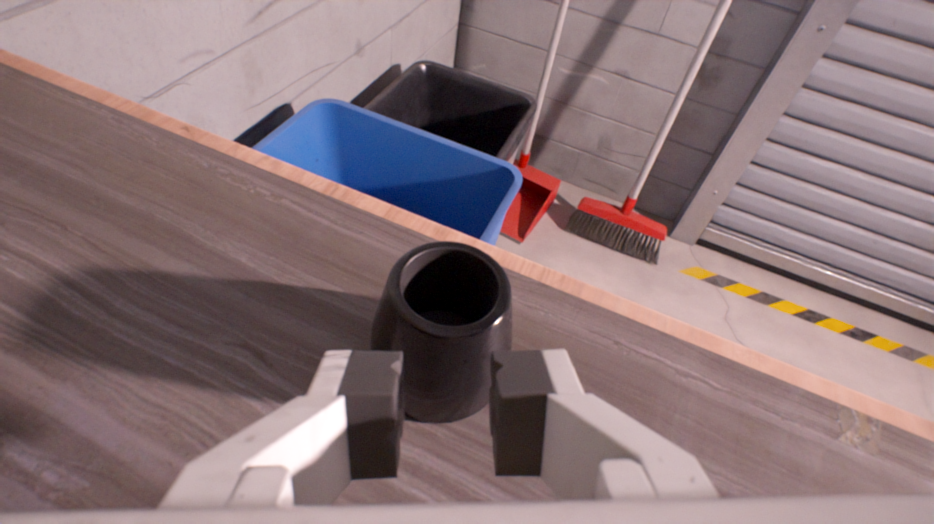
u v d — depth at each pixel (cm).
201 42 63.6
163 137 21.5
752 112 120.6
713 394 16.9
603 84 138.1
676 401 16.5
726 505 5.4
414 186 84.8
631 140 145.8
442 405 13.9
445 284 15.3
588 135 150.1
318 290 17.4
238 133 76.1
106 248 17.4
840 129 118.7
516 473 9.2
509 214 150.5
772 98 116.9
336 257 18.5
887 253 133.7
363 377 8.9
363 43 99.4
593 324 18.1
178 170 20.3
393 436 9.0
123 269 16.9
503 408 8.7
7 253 16.7
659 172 149.2
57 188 18.8
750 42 118.0
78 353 14.9
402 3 107.8
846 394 17.9
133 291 16.5
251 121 77.7
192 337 15.7
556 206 156.2
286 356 15.7
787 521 5.1
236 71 70.9
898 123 113.4
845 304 145.4
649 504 5.4
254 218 19.2
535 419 8.8
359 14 94.2
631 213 141.8
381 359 9.5
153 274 17.0
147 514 5.1
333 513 5.1
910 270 136.1
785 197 134.5
